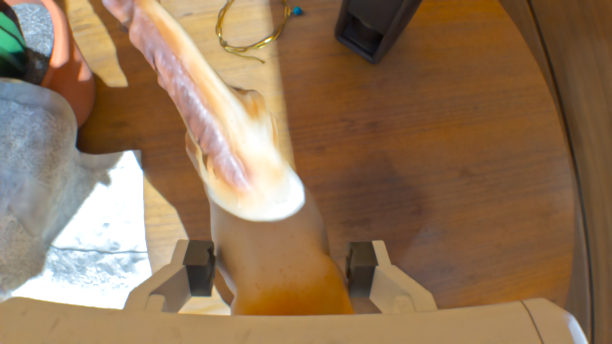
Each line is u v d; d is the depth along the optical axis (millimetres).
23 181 191
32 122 192
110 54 289
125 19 140
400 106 292
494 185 287
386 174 284
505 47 305
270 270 149
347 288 158
